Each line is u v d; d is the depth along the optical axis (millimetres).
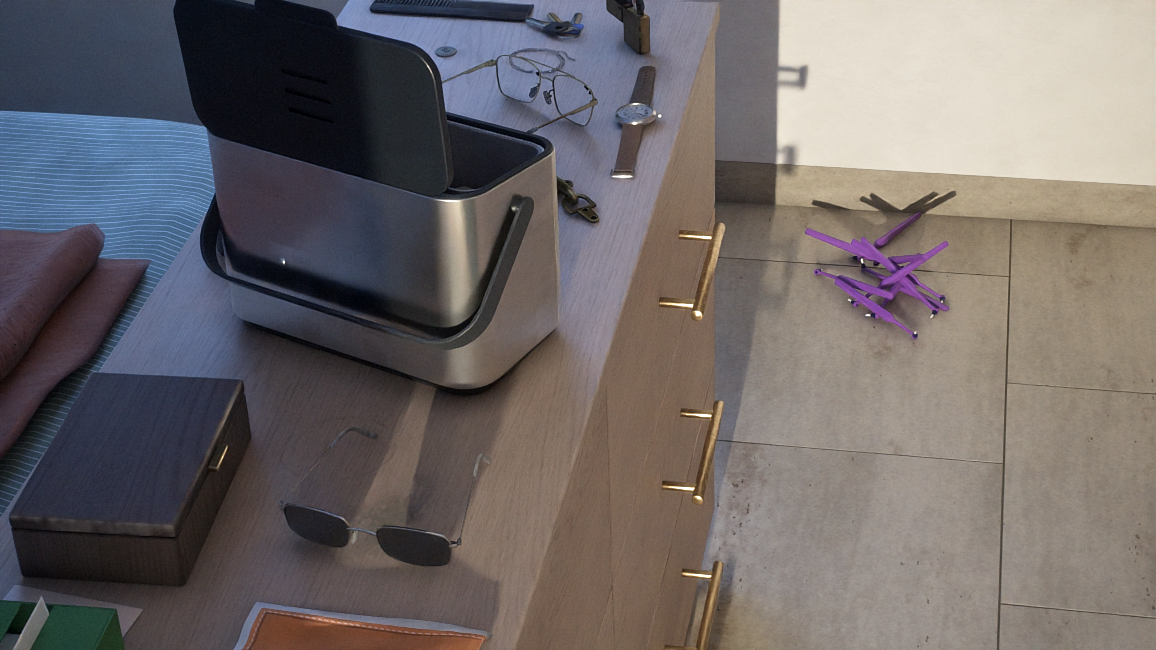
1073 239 3303
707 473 2118
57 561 1464
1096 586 2598
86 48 3515
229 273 1715
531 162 1604
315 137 1574
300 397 1655
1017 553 2657
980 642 2519
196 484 1477
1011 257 3264
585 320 1735
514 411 1629
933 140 3315
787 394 2971
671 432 2151
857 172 3369
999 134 3289
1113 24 3157
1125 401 2928
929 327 3104
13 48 3542
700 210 2258
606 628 1812
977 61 3230
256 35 1546
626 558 1900
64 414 1971
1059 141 3276
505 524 1510
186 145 2404
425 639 1400
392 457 1583
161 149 2393
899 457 2837
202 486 1492
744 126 3364
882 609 2575
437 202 1545
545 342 1709
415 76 1481
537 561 1473
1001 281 3206
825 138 3349
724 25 3276
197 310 1770
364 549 1491
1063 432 2872
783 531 2711
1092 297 3159
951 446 2854
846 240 3325
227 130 1625
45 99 3585
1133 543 2666
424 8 2266
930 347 3060
